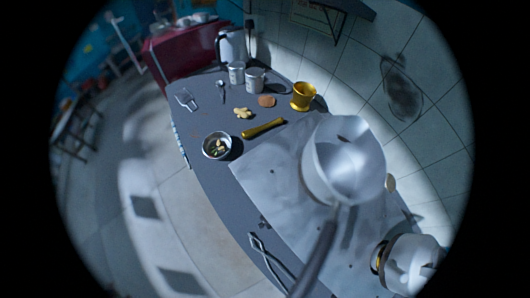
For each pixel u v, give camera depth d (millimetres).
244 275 760
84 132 992
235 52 520
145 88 1852
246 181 274
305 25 327
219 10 615
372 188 164
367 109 341
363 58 258
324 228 121
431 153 186
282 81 574
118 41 1739
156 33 461
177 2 1116
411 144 242
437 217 178
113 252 620
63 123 570
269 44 528
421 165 225
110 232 721
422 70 136
